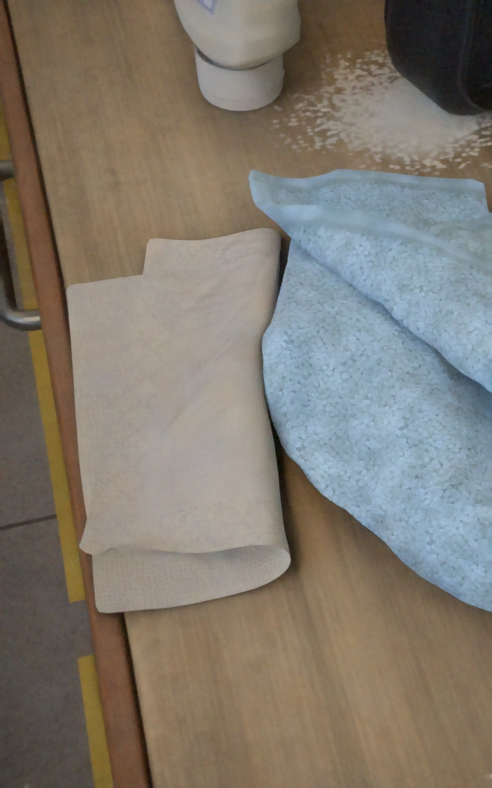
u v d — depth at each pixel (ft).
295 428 1.456
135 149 1.867
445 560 1.345
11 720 4.270
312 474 1.443
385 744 1.288
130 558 1.419
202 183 1.823
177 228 1.764
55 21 2.059
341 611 1.383
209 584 1.397
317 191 1.694
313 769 1.271
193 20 1.823
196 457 1.440
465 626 1.373
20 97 1.936
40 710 4.292
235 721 1.303
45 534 4.729
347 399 1.462
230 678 1.332
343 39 2.040
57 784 4.134
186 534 1.402
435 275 1.480
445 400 1.423
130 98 1.941
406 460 1.383
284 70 1.946
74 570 4.630
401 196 1.704
